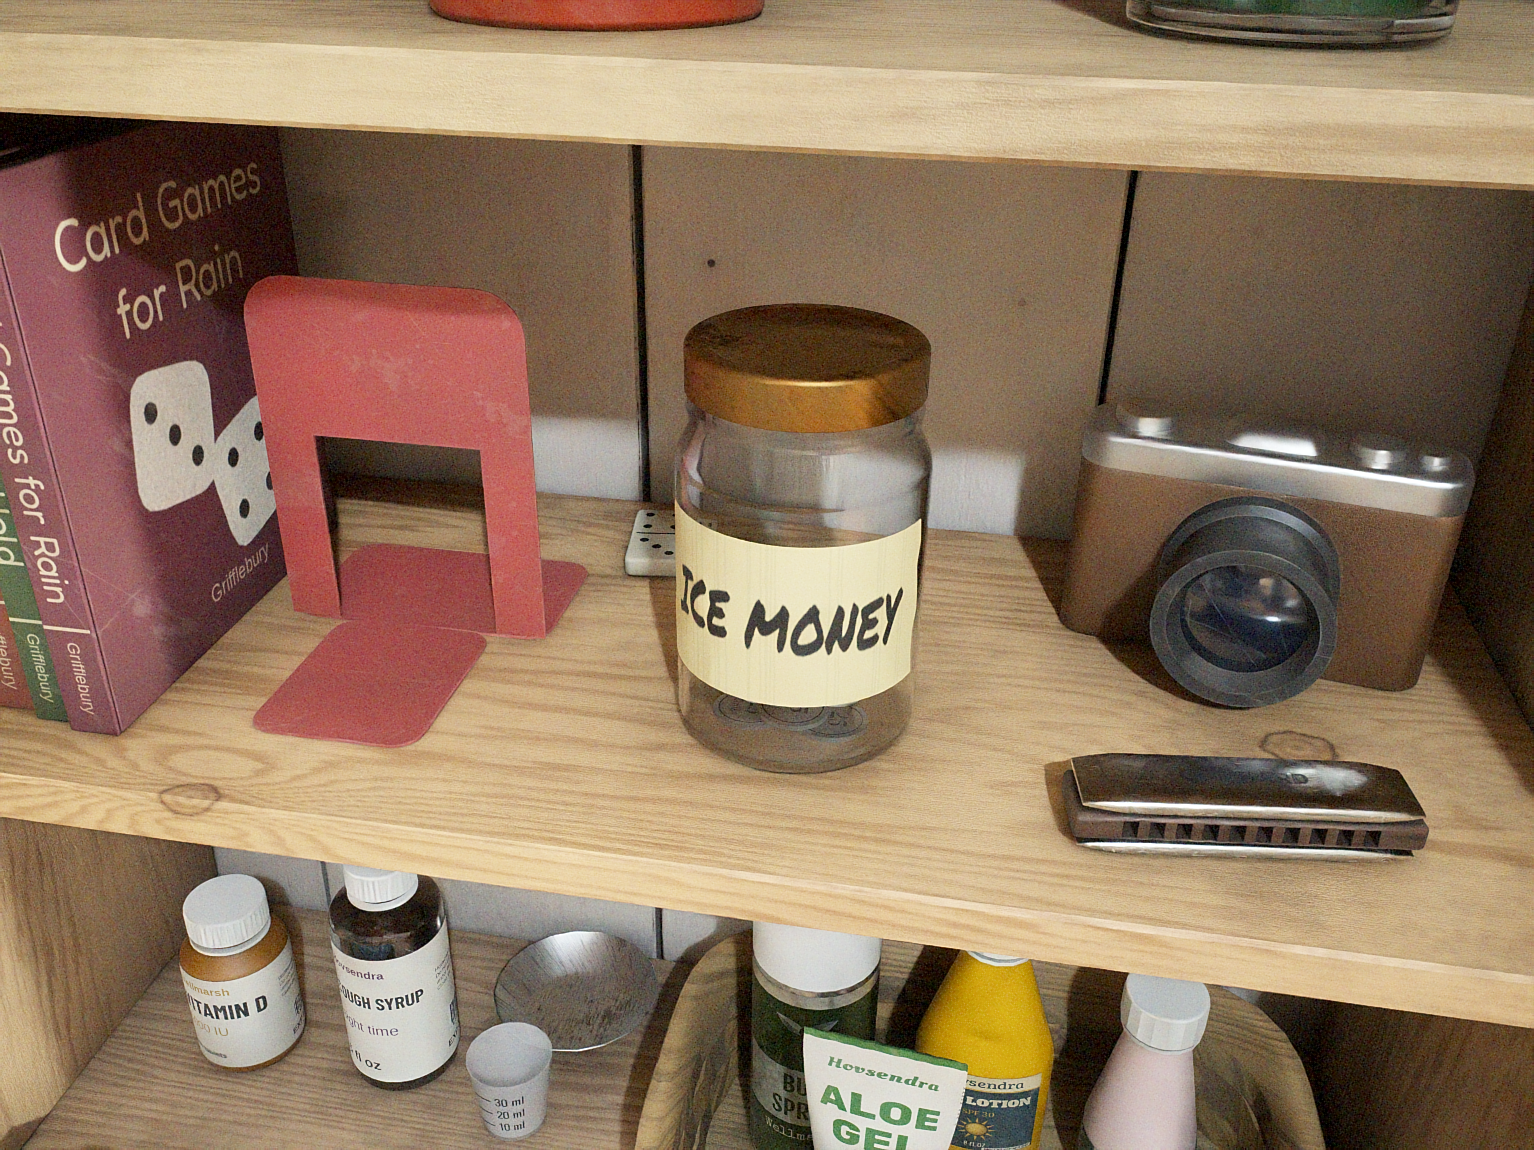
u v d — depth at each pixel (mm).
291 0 387
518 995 709
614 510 605
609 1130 644
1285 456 461
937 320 555
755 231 551
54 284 395
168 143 442
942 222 536
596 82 295
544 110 300
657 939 749
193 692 471
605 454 611
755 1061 599
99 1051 681
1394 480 449
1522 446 498
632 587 543
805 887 390
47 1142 633
